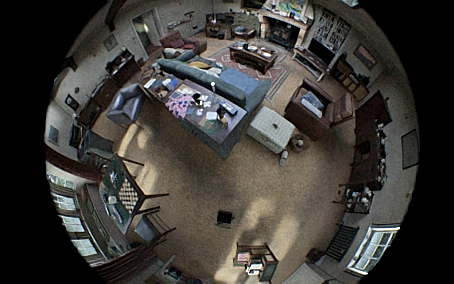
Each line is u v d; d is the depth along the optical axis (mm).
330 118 1453
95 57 949
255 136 1787
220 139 1072
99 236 647
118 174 1022
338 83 2762
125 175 1028
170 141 1939
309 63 2755
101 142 1400
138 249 991
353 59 1736
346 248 691
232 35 3022
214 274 1158
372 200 864
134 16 1064
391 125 774
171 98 1215
